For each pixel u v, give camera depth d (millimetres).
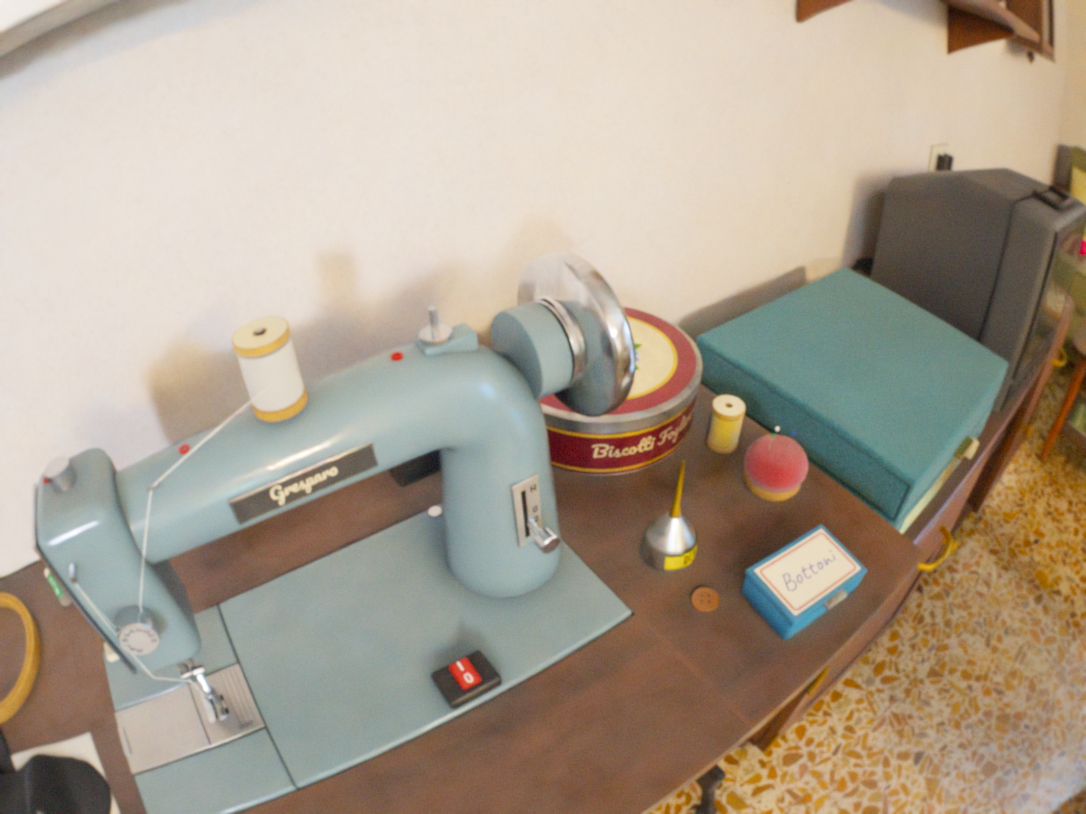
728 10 638
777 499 533
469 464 405
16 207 348
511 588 468
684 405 560
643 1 575
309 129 477
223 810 320
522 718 395
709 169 760
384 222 564
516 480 415
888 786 898
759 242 895
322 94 466
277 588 478
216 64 399
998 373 676
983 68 1127
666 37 617
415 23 473
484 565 455
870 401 643
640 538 516
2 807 253
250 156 459
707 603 457
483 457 398
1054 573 1204
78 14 281
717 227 824
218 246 483
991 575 1254
